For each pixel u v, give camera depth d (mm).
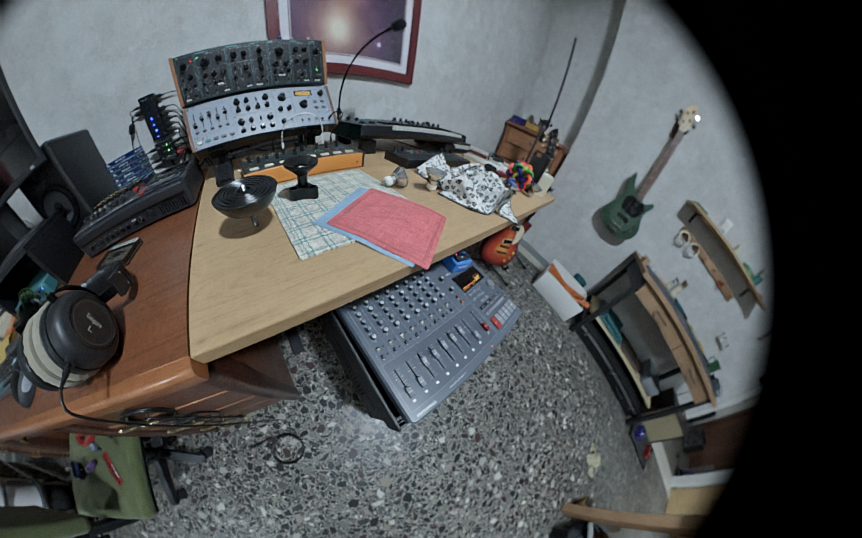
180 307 189
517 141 952
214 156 399
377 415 513
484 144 1094
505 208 345
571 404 556
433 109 744
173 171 334
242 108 340
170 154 444
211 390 268
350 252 239
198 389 242
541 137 656
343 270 221
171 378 140
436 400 318
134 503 169
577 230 862
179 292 202
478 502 405
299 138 578
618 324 579
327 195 330
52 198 162
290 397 610
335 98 575
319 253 236
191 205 350
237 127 356
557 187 898
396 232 258
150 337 163
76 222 247
